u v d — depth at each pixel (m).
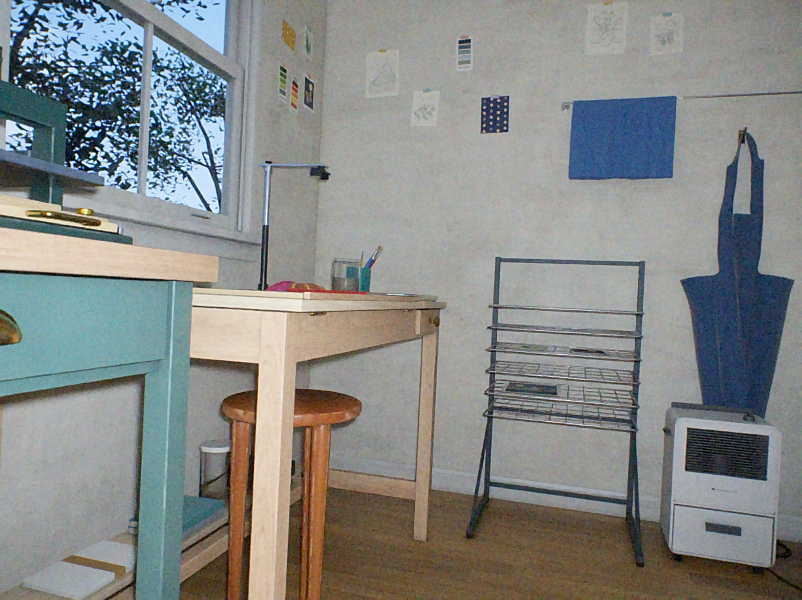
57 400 1.347
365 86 2.573
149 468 0.850
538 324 2.357
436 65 2.482
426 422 1.937
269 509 0.923
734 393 2.052
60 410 1.356
